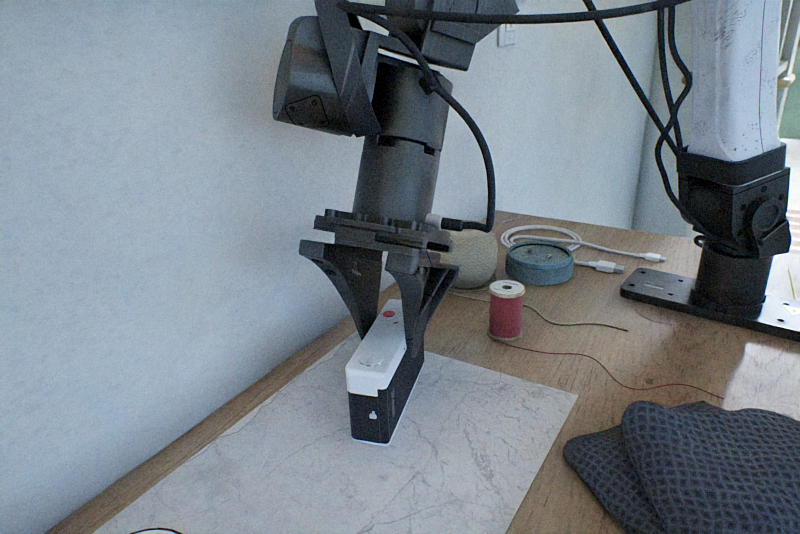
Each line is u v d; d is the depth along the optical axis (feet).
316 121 1.264
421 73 1.291
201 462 1.371
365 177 1.329
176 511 1.237
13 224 1.043
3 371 1.075
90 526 1.211
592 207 4.953
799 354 1.713
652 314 1.960
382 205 1.301
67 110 1.087
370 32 1.212
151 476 1.338
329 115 1.251
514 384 1.615
